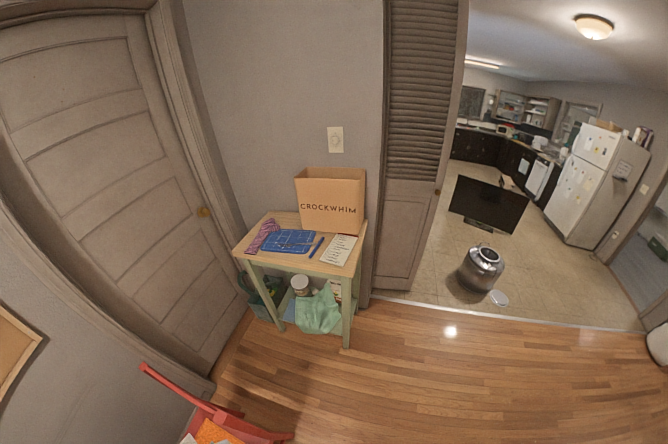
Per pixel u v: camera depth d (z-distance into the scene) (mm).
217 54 599
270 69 628
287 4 429
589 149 1295
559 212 1994
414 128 849
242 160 983
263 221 1074
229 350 1398
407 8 463
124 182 603
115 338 556
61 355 350
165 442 742
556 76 1761
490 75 3197
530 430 738
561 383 865
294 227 999
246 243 935
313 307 1372
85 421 380
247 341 1453
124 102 486
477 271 1461
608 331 971
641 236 1858
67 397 340
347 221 866
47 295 322
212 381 1215
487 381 1047
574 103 1741
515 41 1264
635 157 782
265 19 478
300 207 884
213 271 1237
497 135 3760
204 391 1077
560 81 1858
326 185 771
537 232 2174
